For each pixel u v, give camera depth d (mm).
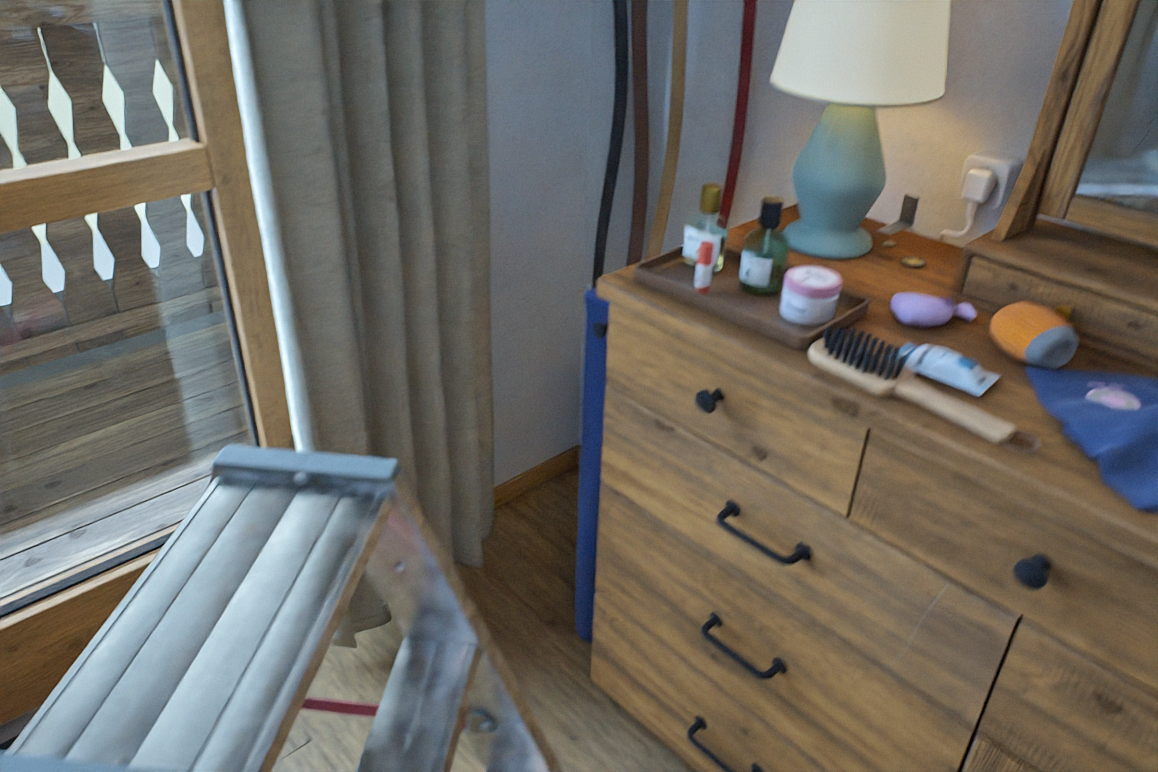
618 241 1886
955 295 1144
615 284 1170
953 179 1310
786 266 1235
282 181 1249
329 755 1538
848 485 1006
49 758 656
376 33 1221
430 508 1727
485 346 1679
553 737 1579
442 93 1362
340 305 1355
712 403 1081
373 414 1582
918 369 988
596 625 1518
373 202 1357
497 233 1783
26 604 1530
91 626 1601
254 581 839
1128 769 872
